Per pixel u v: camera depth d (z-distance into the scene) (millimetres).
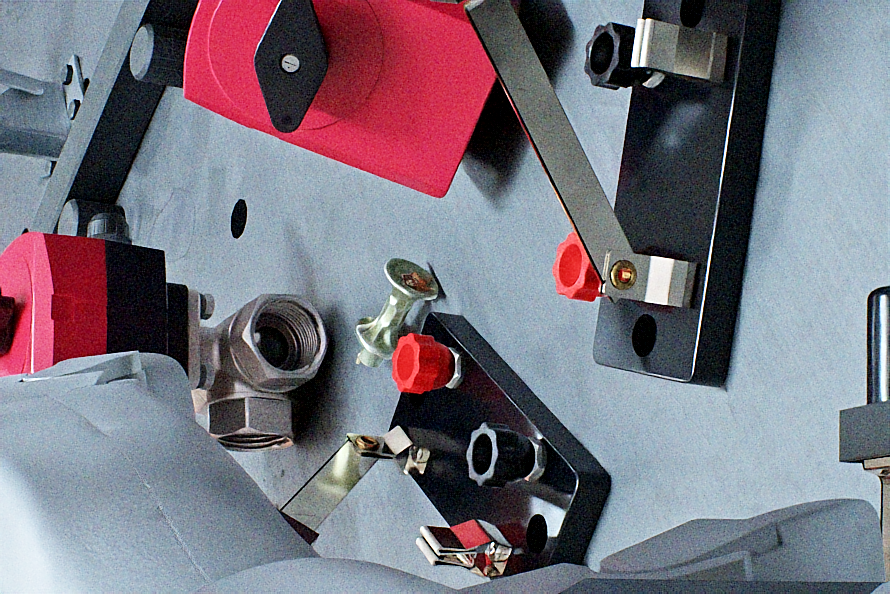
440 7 588
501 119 630
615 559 268
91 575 226
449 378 610
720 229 509
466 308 635
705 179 514
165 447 250
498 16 484
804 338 489
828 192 487
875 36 478
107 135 904
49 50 1058
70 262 673
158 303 684
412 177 612
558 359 585
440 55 594
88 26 1004
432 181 612
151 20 865
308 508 565
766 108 513
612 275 504
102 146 907
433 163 610
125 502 236
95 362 339
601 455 560
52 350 659
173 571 226
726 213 509
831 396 477
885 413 387
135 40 863
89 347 666
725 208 509
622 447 551
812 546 281
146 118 903
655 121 537
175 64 854
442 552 564
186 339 700
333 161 733
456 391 612
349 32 591
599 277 504
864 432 394
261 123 607
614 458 554
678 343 516
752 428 502
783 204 502
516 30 486
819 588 179
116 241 708
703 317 509
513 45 486
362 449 611
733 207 510
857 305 473
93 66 989
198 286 831
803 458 483
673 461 530
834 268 482
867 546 296
